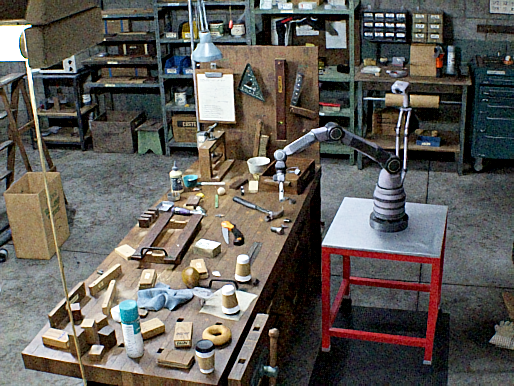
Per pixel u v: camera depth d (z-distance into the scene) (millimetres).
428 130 6499
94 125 6886
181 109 6568
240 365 2319
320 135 3313
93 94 7258
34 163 6804
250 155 4089
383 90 5925
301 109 3852
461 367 3605
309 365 3705
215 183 3783
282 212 3390
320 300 4304
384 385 3509
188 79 6933
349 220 3676
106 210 5681
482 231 5056
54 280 4642
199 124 4071
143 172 6436
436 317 3699
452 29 6113
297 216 3390
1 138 7626
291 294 3993
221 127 4063
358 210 3786
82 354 2384
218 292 2758
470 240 4935
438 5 6059
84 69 6986
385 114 6348
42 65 503
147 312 2621
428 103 5847
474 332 3893
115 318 2585
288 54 3793
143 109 7185
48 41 501
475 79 5770
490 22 6000
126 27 6741
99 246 5090
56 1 507
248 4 6009
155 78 6798
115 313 2572
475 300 4204
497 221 5196
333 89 6616
